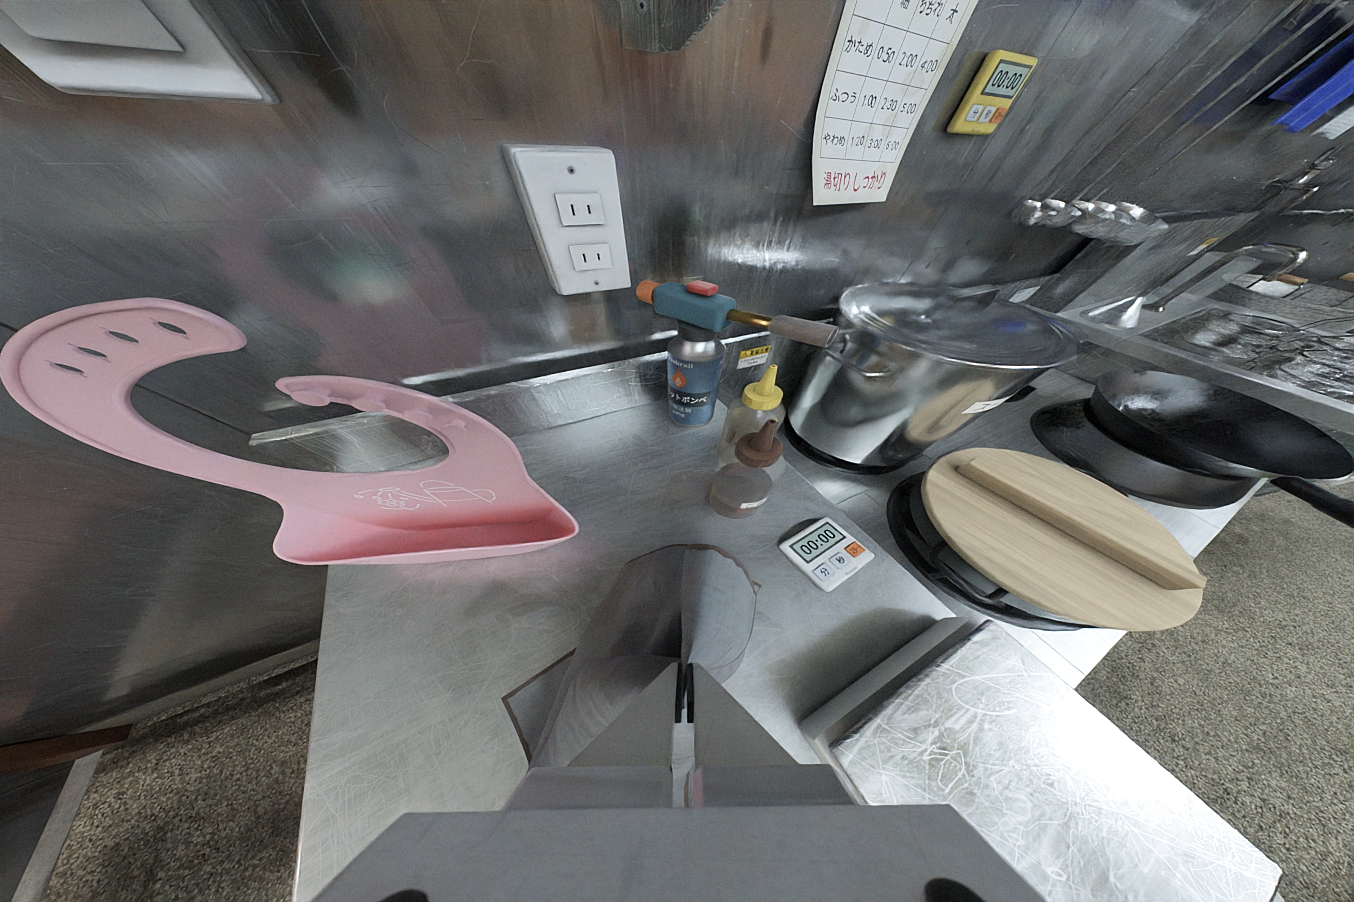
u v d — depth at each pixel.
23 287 0.198
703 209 0.333
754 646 0.283
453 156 0.229
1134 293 1.007
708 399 0.421
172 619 0.505
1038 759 0.200
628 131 0.258
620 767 0.059
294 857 0.615
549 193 0.243
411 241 0.257
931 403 0.400
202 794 0.664
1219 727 0.824
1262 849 0.683
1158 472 0.560
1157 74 0.443
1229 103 0.567
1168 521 0.552
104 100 0.163
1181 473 0.548
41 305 0.207
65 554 0.347
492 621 0.286
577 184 0.246
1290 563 1.166
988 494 0.455
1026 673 0.231
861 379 0.422
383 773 0.219
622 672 0.150
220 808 0.652
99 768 0.682
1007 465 0.497
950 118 0.367
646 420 0.482
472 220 0.263
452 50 0.194
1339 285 1.099
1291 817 0.718
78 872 0.592
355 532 0.301
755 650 0.280
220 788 0.671
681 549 0.263
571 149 0.234
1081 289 0.798
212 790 0.669
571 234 0.271
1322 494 0.441
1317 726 0.836
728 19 0.231
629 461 0.424
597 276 0.310
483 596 0.300
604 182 0.252
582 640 0.256
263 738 0.725
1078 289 0.802
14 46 0.131
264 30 0.166
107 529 0.344
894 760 0.196
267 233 0.222
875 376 0.378
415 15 0.180
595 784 0.055
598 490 0.390
